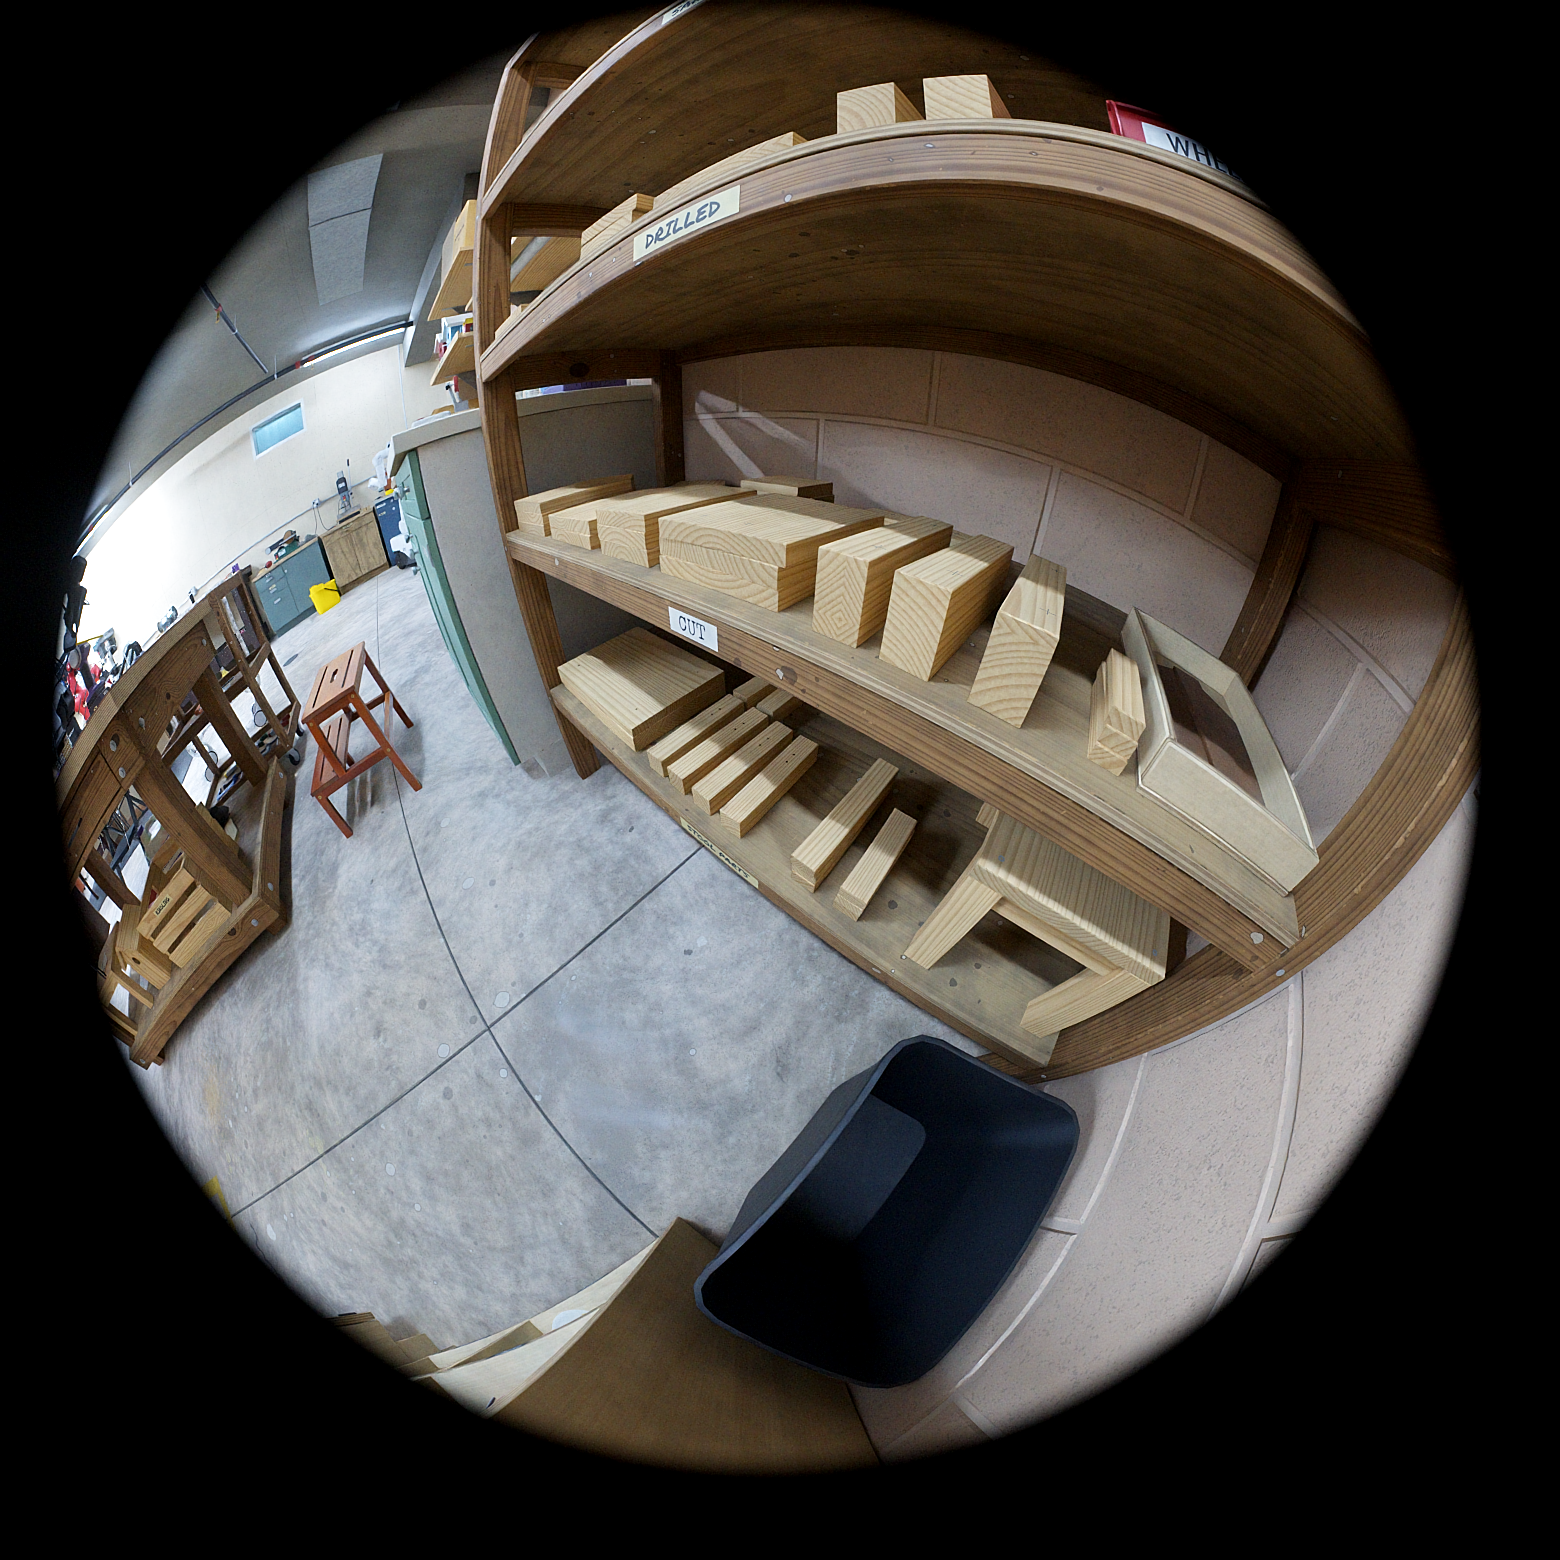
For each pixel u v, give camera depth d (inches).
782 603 12.42
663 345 22.79
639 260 6.53
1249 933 4.48
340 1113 10.73
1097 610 15.85
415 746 43.76
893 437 20.72
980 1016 15.13
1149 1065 8.01
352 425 83.57
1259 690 10.48
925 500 21.85
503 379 17.05
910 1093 16.80
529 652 33.04
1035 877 11.48
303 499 80.47
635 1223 13.03
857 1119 19.39
